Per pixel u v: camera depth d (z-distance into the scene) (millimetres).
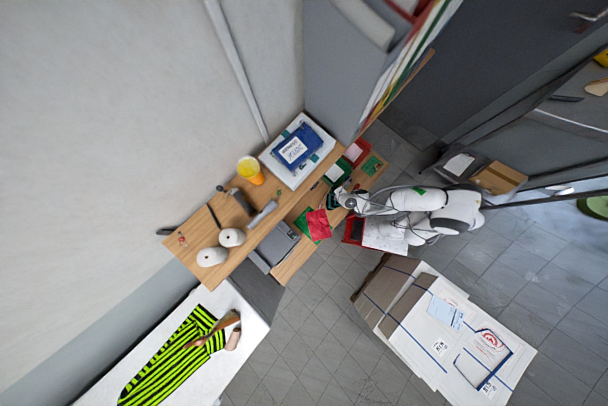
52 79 281
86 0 264
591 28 1188
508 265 1926
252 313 1047
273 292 1472
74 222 413
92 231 449
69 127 313
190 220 627
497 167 1807
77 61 281
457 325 1137
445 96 1637
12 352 604
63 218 396
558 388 1769
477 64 1425
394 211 711
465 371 1236
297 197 641
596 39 1304
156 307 1062
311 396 1717
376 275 1747
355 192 842
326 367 1751
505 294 1878
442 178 2099
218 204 637
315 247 1213
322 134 630
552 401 1754
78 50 278
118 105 324
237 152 598
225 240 534
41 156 320
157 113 362
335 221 1247
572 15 1153
